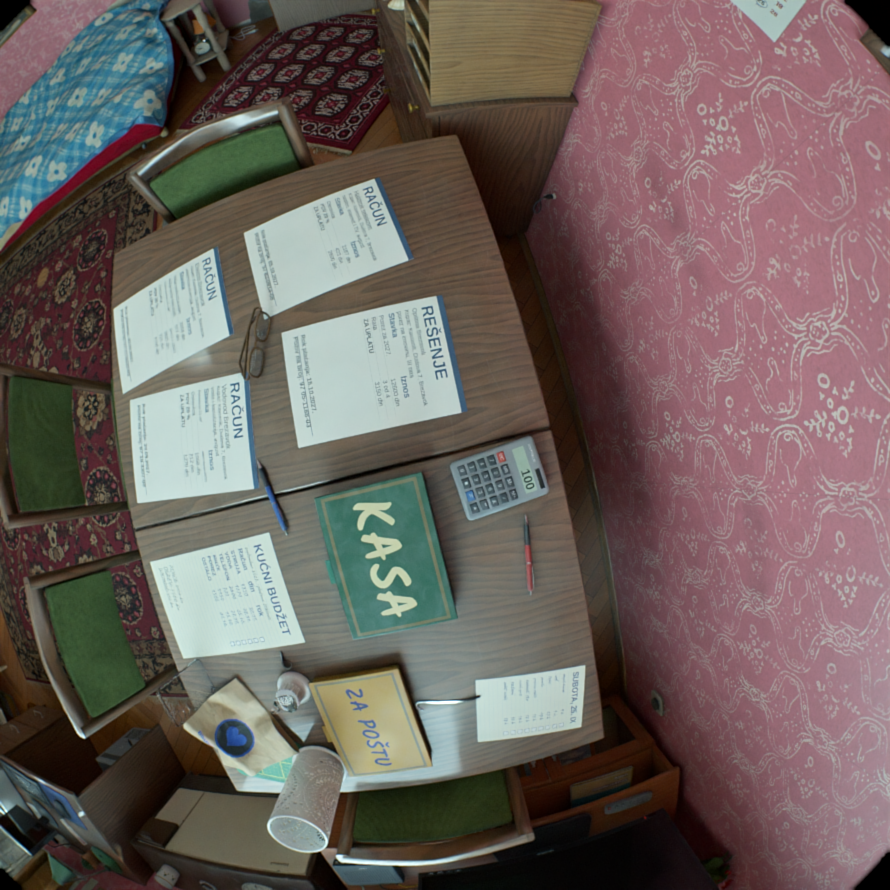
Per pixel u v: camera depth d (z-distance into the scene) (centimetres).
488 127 81.2
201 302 72.3
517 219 130.7
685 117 45.3
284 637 70.2
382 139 152.2
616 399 111.0
